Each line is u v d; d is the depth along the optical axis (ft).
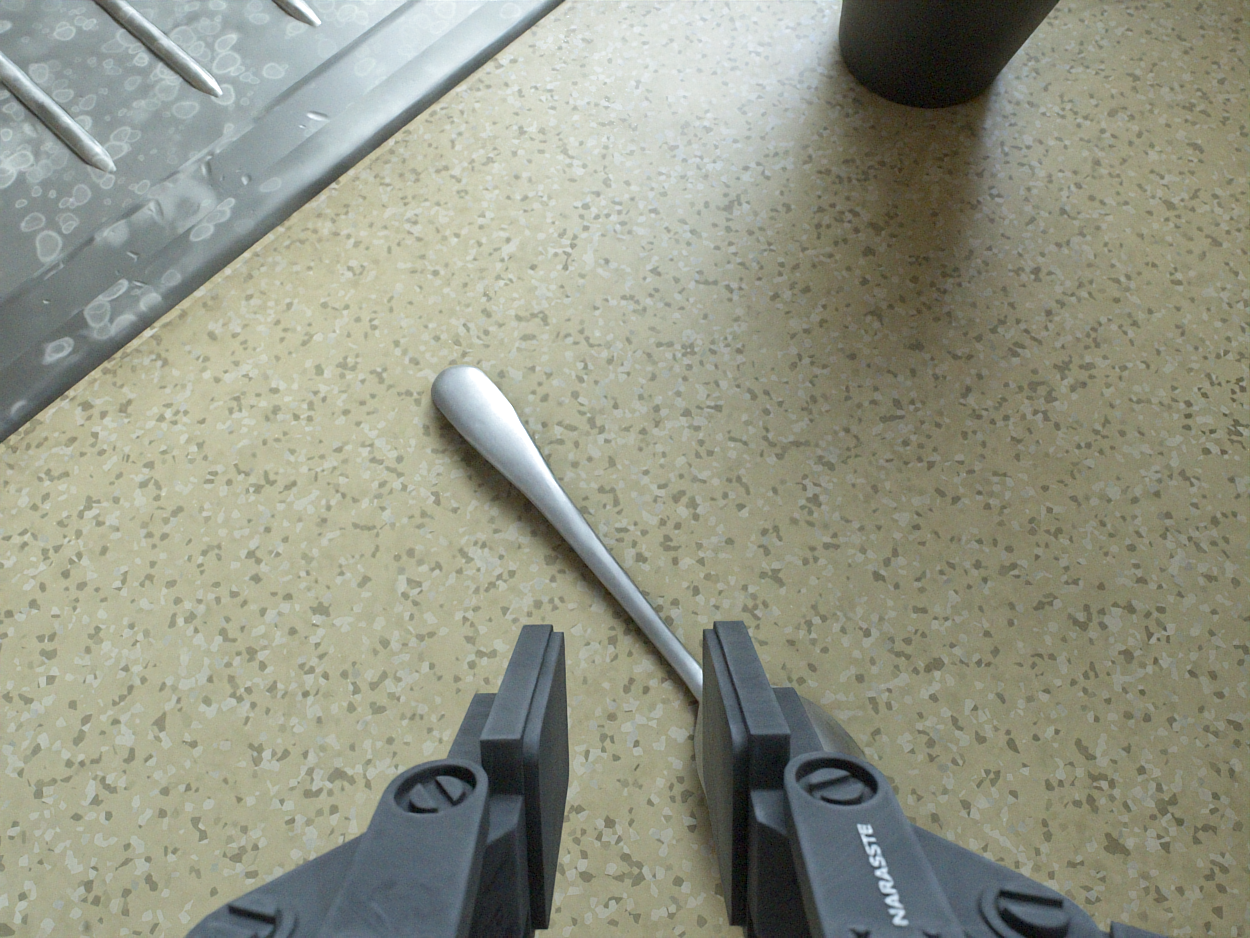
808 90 0.808
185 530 0.647
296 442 0.674
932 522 0.656
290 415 0.682
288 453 0.671
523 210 0.755
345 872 0.251
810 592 0.635
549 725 0.333
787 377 0.699
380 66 0.803
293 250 0.738
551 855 0.331
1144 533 0.654
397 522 0.651
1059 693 0.611
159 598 0.629
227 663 0.612
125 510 0.653
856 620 0.628
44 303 0.708
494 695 0.377
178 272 0.714
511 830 0.273
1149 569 0.644
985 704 0.608
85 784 0.583
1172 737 0.601
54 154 0.788
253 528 0.649
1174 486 0.668
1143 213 0.761
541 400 0.689
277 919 0.226
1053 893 0.226
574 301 0.723
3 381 0.677
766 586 0.637
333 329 0.711
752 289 0.729
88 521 0.649
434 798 0.270
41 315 0.704
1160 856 0.573
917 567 0.643
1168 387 0.699
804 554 0.646
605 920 0.556
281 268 0.731
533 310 0.719
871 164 0.777
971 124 0.795
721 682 0.340
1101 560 0.646
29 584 0.631
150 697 0.603
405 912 0.209
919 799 0.584
